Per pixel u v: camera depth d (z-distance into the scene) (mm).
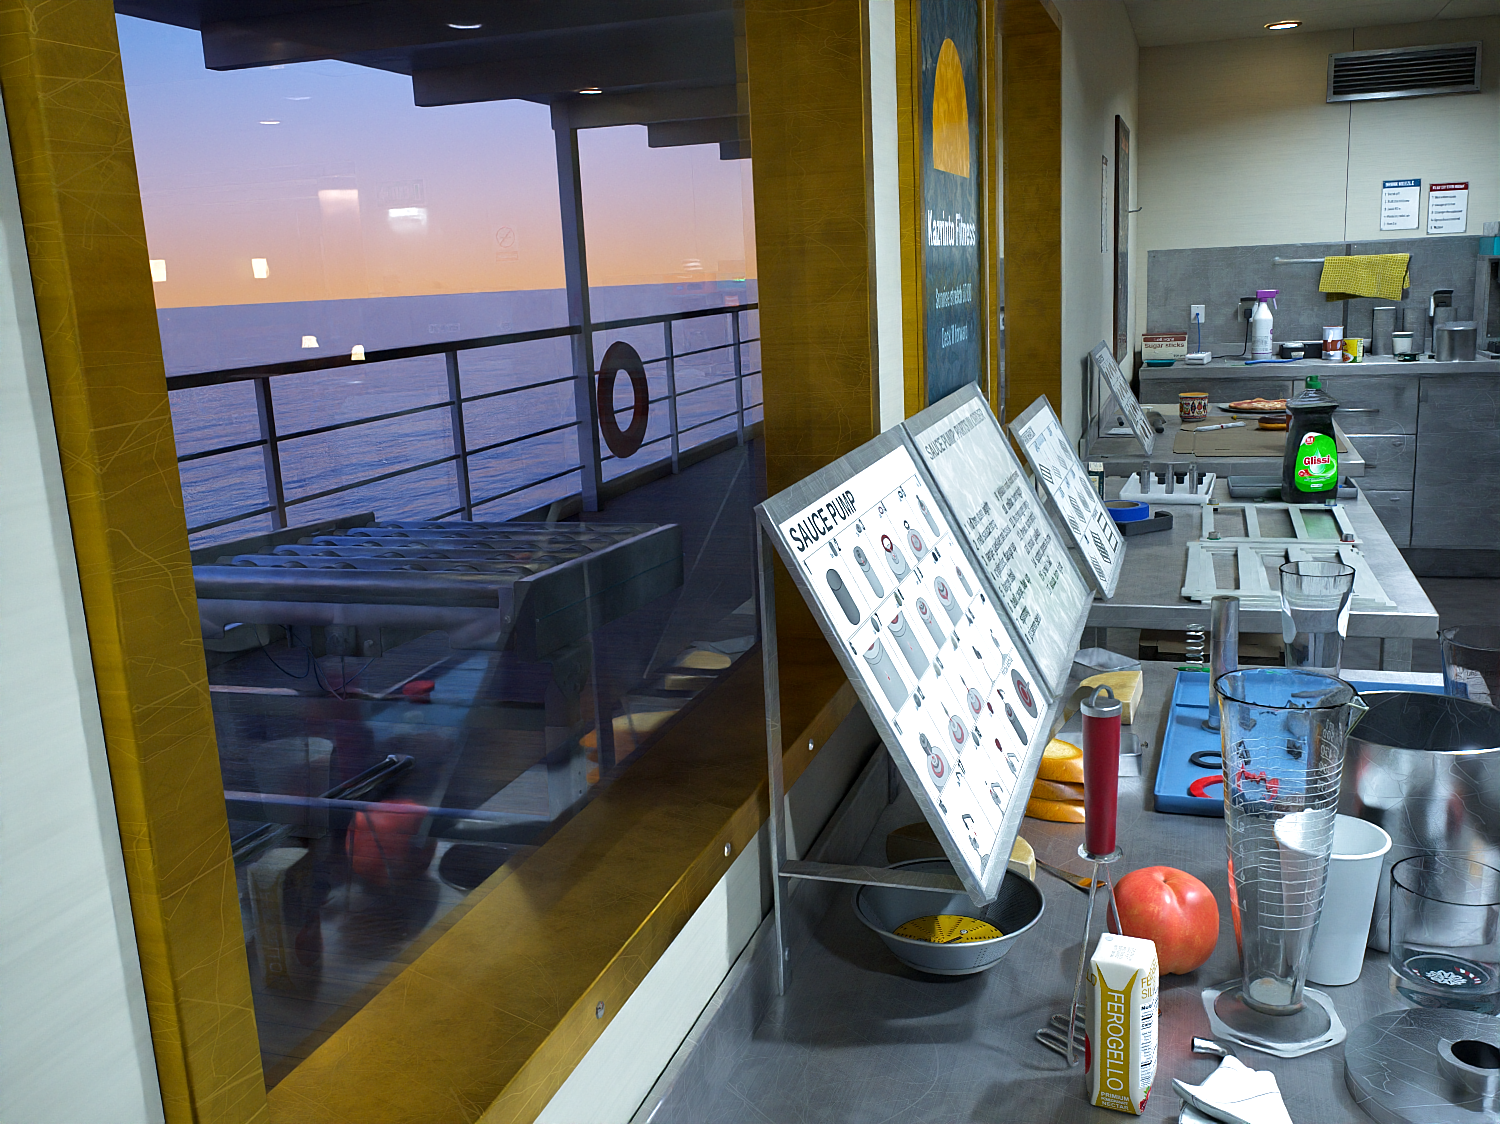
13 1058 382
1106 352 3948
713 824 923
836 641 931
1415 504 5581
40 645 388
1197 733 1536
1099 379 4003
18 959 383
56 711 393
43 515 388
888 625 1047
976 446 1615
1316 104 5948
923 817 1351
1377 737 1150
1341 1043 937
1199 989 1014
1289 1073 906
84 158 384
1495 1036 909
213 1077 443
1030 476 2514
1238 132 6068
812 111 1259
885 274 1396
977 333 1859
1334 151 5966
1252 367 5646
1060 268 2949
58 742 394
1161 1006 993
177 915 426
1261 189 6090
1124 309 5210
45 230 377
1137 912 1013
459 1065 654
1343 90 5887
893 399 1445
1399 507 5602
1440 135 5826
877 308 1365
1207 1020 973
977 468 1565
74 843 401
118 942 418
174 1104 437
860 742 1337
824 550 1001
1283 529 2625
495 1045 669
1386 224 5962
